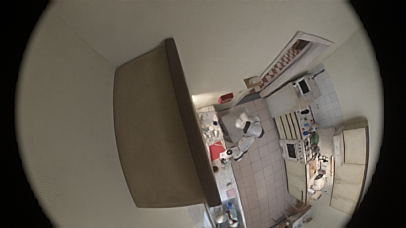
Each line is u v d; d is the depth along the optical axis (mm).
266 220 1675
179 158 282
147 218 251
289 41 481
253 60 690
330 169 863
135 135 301
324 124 1135
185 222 494
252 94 2545
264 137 2289
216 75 795
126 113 319
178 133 298
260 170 2110
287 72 1380
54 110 88
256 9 273
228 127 1492
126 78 353
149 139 297
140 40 315
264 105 2470
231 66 716
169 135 297
